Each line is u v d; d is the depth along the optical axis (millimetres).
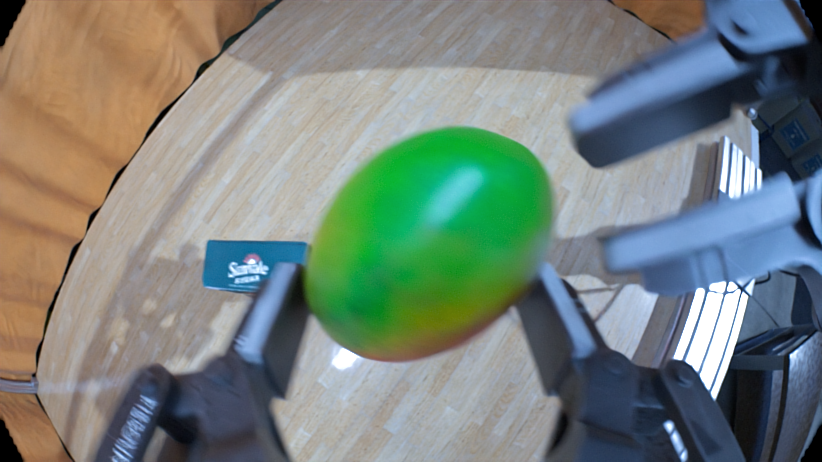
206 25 444
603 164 69
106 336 365
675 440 280
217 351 363
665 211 403
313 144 438
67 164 332
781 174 1203
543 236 64
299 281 93
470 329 70
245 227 407
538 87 460
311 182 422
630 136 56
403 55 480
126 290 385
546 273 91
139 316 374
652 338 356
